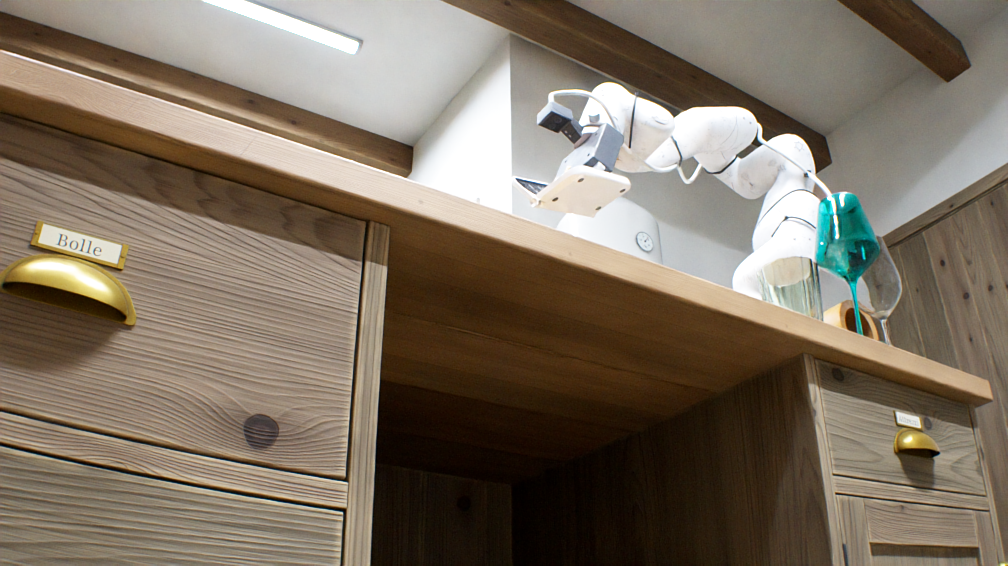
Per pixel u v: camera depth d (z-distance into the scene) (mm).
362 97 3459
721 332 889
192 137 597
